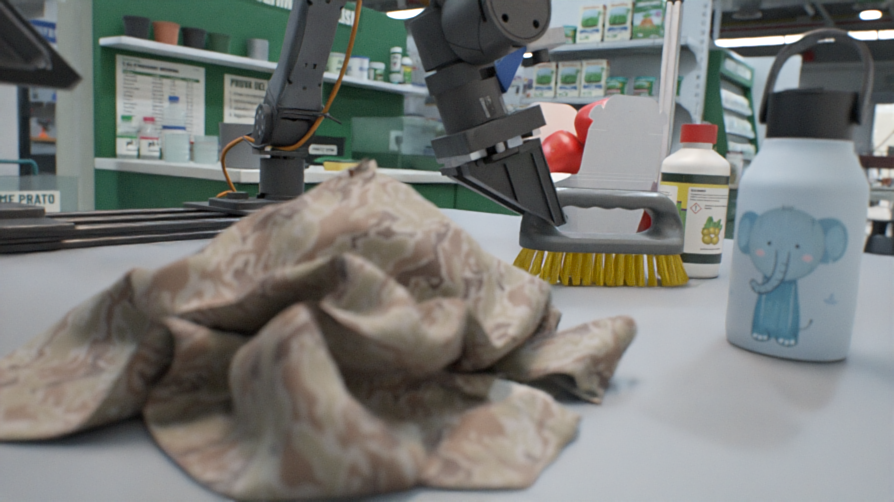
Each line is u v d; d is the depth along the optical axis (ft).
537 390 1.031
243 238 1.010
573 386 1.027
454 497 0.702
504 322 1.020
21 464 0.726
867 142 44.630
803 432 0.928
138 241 2.324
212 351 0.862
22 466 0.721
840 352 1.283
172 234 2.423
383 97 9.825
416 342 0.789
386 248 1.001
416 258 1.004
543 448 0.808
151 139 6.720
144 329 1.064
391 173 6.814
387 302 0.830
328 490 0.666
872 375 1.213
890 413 1.021
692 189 2.148
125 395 0.811
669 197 2.198
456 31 1.677
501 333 0.990
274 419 0.694
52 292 1.536
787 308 1.271
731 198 15.335
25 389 0.920
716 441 0.882
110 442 0.789
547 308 1.163
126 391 0.811
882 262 2.863
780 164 1.280
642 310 1.662
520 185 1.906
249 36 7.864
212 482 0.692
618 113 2.754
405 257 1.002
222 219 2.626
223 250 0.985
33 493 0.668
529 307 1.058
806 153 1.262
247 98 7.936
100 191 6.685
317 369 0.701
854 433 0.934
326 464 0.661
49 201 5.237
